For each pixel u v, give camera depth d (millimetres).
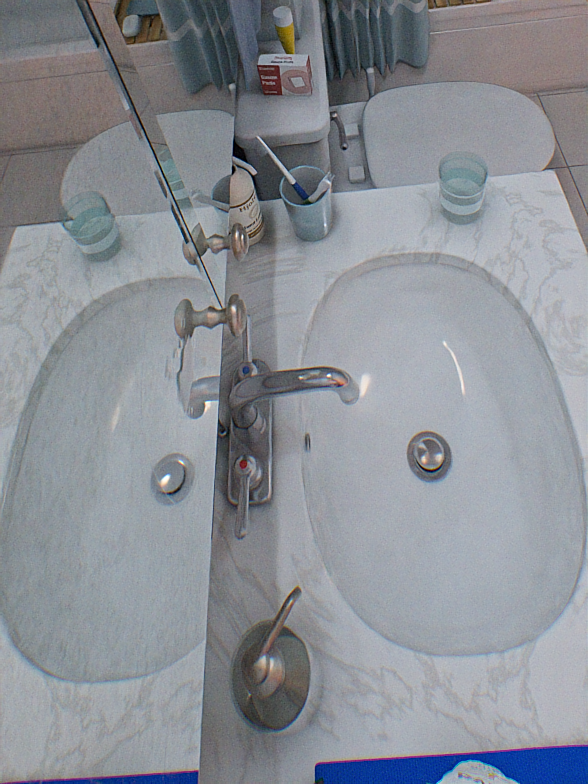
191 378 421
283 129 1262
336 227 982
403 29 2030
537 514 810
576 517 741
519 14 2034
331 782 574
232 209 906
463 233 950
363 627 648
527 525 809
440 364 970
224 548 708
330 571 731
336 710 608
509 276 895
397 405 942
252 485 729
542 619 699
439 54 2129
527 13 2033
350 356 976
